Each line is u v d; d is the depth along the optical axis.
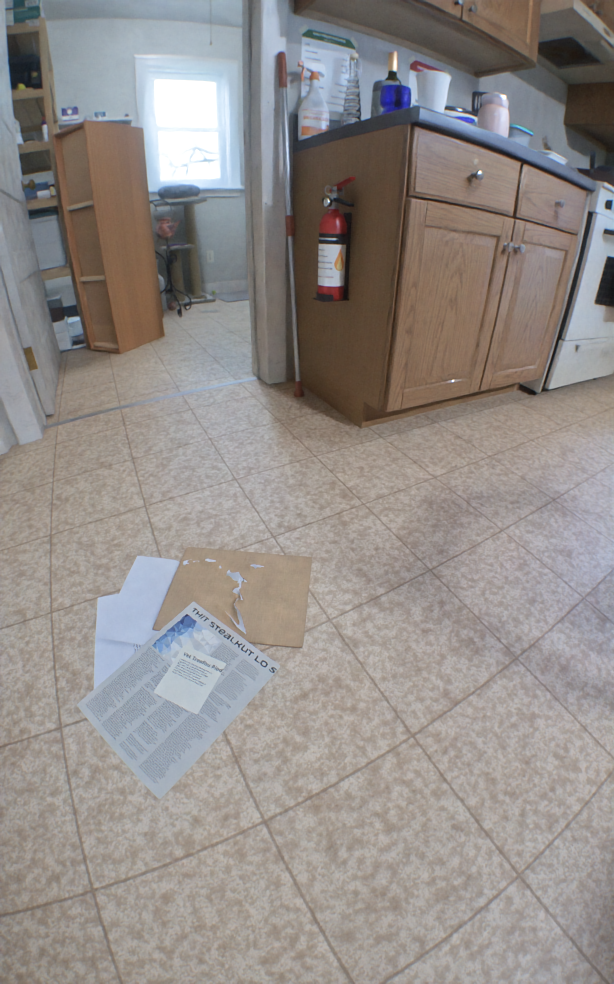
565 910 0.296
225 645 0.635
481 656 0.621
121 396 1.484
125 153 1.486
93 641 0.625
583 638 0.634
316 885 0.354
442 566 0.793
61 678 0.560
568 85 1.307
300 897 0.342
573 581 0.749
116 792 0.430
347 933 0.307
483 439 1.239
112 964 0.254
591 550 0.822
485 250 0.965
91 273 1.763
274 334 1.452
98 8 1.523
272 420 1.308
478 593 0.734
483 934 0.291
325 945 0.296
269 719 0.537
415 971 0.266
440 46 0.966
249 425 1.277
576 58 1.035
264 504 0.950
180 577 0.751
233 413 1.349
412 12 0.765
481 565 0.794
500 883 0.339
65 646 0.610
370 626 0.677
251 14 0.791
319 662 0.619
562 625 0.661
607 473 1.096
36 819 0.378
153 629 0.651
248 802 0.438
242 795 0.445
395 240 0.861
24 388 1.100
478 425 1.320
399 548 0.836
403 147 0.721
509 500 0.977
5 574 0.730
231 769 0.473
